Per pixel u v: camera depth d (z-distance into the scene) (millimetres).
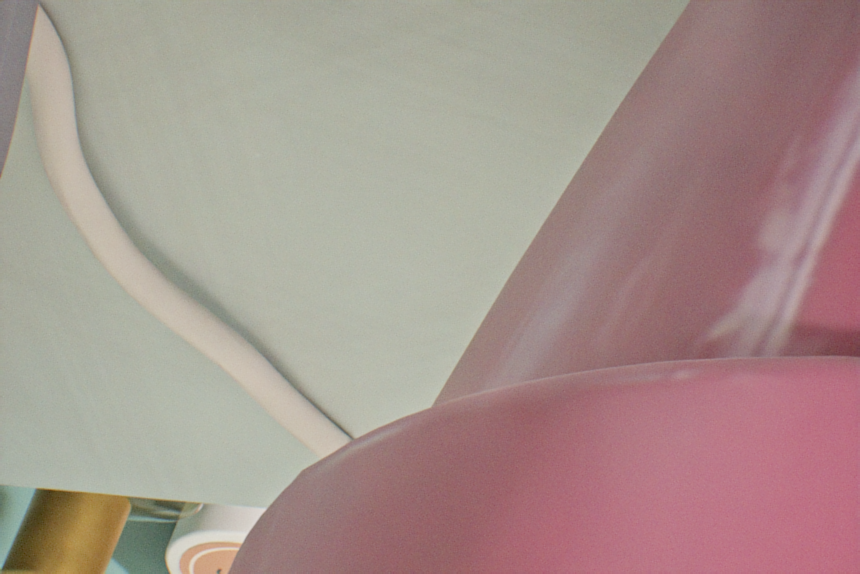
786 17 190
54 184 331
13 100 74
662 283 172
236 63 307
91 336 379
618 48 281
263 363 363
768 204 172
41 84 313
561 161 303
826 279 162
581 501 149
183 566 641
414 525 158
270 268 346
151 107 321
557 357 175
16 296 376
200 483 411
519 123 299
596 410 153
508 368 180
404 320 346
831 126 175
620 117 206
